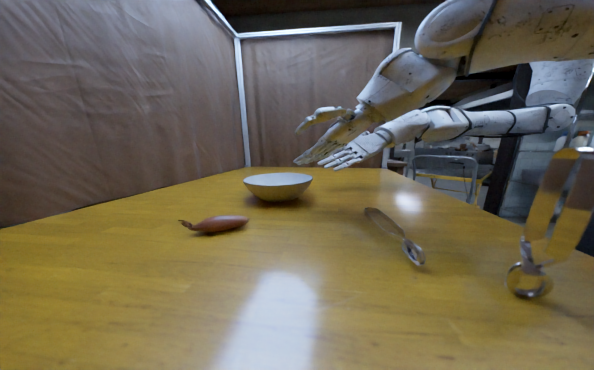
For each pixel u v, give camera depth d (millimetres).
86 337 116
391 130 425
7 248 216
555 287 156
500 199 1818
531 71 1532
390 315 130
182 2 585
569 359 103
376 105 276
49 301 142
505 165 1737
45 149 309
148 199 411
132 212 332
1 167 268
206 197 427
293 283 161
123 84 421
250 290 153
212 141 737
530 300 143
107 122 397
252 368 99
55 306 138
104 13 384
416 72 248
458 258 196
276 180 489
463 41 207
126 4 427
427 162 4983
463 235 245
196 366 100
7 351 108
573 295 147
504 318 128
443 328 121
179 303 140
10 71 273
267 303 140
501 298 145
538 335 116
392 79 270
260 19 1615
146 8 470
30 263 188
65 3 332
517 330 120
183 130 599
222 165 825
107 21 390
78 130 356
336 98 915
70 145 344
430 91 251
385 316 130
